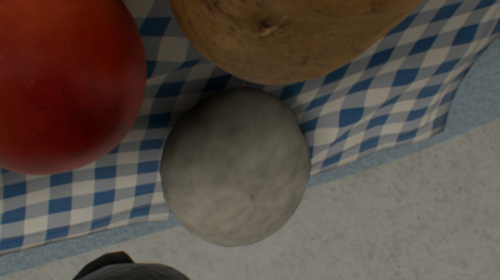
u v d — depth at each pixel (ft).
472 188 2.146
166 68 1.219
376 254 2.032
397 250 2.044
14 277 1.879
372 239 2.046
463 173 2.160
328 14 0.822
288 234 2.019
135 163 1.410
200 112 1.279
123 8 1.005
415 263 2.037
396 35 1.398
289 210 1.430
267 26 0.856
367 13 0.825
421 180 2.134
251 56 0.907
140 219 1.545
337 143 1.588
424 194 2.119
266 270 1.973
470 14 1.424
